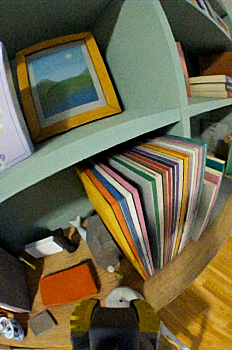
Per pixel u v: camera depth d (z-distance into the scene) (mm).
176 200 147
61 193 408
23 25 88
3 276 169
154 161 139
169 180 124
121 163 151
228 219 313
